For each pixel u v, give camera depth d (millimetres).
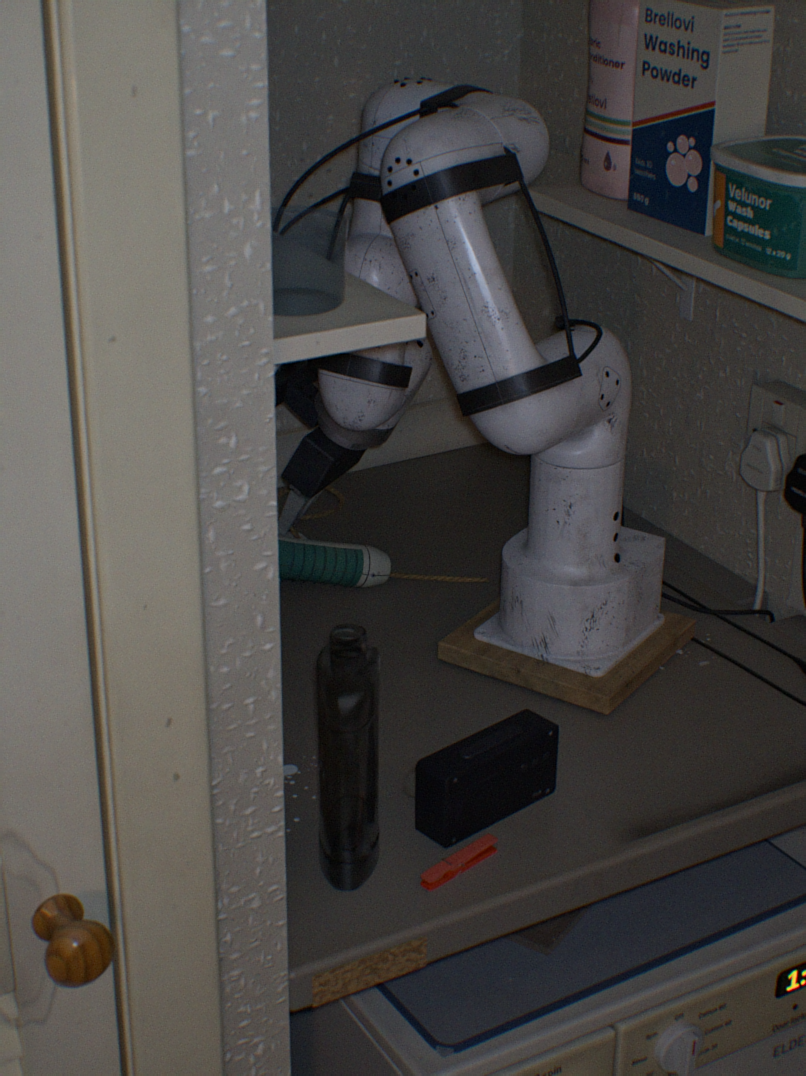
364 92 1815
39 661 990
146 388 939
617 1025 1486
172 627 1004
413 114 1426
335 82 1794
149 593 988
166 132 891
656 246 1510
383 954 1230
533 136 1436
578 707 1513
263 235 970
